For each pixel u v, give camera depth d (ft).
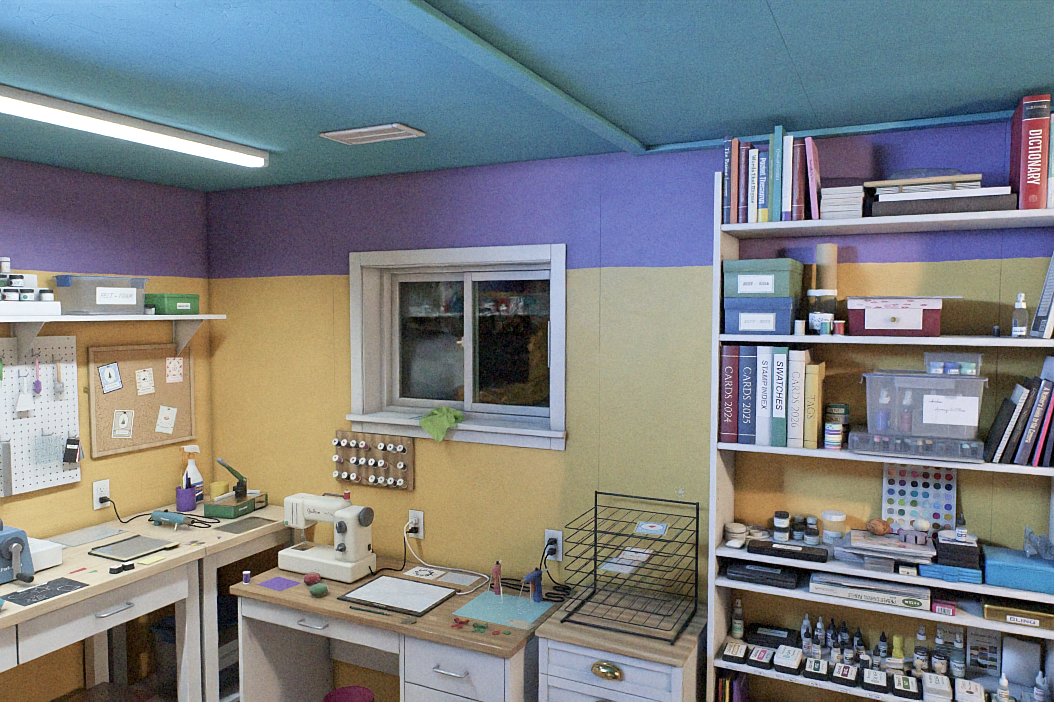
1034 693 6.497
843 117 7.080
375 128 7.399
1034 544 7.072
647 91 6.240
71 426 9.744
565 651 7.696
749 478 8.205
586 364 8.981
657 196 8.491
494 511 9.650
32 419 9.300
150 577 8.577
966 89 6.176
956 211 6.431
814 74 5.785
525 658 8.011
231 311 11.523
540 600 8.829
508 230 9.347
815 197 6.900
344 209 10.460
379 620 8.313
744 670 7.391
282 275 11.028
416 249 9.966
